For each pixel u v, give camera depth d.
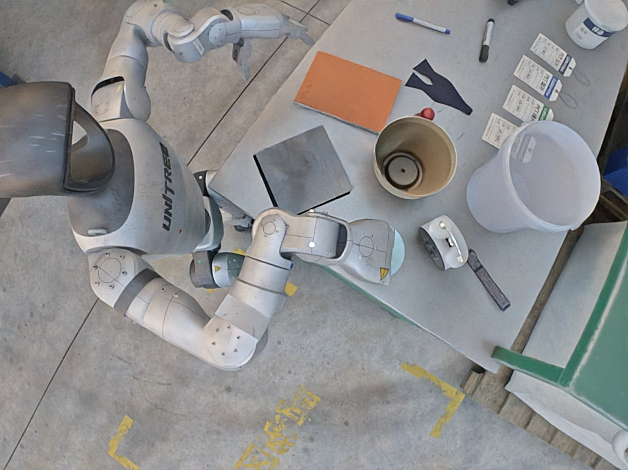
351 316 1.496
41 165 0.252
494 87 0.745
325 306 1.502
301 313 1.498
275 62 1.681
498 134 0.726
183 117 1.636
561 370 0.451
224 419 1.425
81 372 1.448
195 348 0.381
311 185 0.706
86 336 1.475
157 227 0.460
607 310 0.260
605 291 0.273
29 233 1.548
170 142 1.617
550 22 0.779
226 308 0.368
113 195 0.408
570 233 1.412
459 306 0.671
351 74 0.734
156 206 0.458
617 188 1.291
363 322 1.492
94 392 1.435
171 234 0.497
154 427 1.415
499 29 0.771
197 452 1.400
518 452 1.393
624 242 0.280
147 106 0.495
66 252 1.535
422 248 0.689
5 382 1.430
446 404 1.435
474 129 0.728
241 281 0.376
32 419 1.404
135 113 0.469
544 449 1.392
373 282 0.438
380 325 1.490
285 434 1.417
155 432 1.411
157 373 1.454
